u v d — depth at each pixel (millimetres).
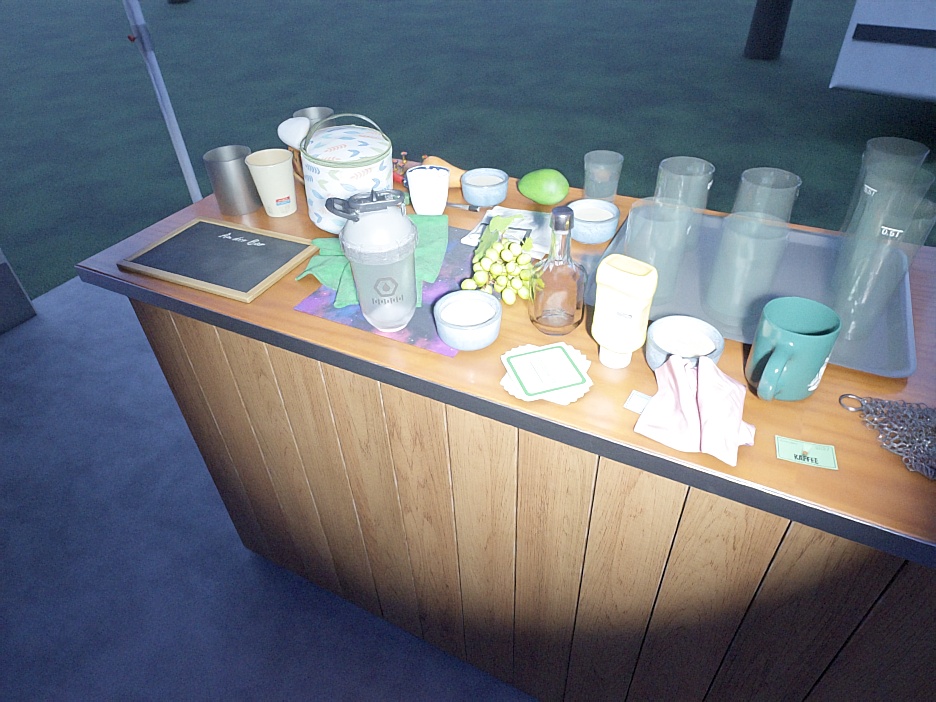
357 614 1533
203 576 1634
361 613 1535
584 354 820
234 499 1504
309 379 1024
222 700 1384
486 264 898
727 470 655
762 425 705
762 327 711
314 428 1111
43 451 2024
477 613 1233
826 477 642
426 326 881
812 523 630
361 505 1201
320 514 1315
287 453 1221
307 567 1536
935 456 639
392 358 830
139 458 1982
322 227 1104
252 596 1583
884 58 3472
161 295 989
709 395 677
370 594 1443
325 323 901
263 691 1396
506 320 889
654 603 986
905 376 741
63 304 2741
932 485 629
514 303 923
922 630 711
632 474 790
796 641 828
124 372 2338
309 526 1380
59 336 2544
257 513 1484
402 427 975
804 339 672
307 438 1146
